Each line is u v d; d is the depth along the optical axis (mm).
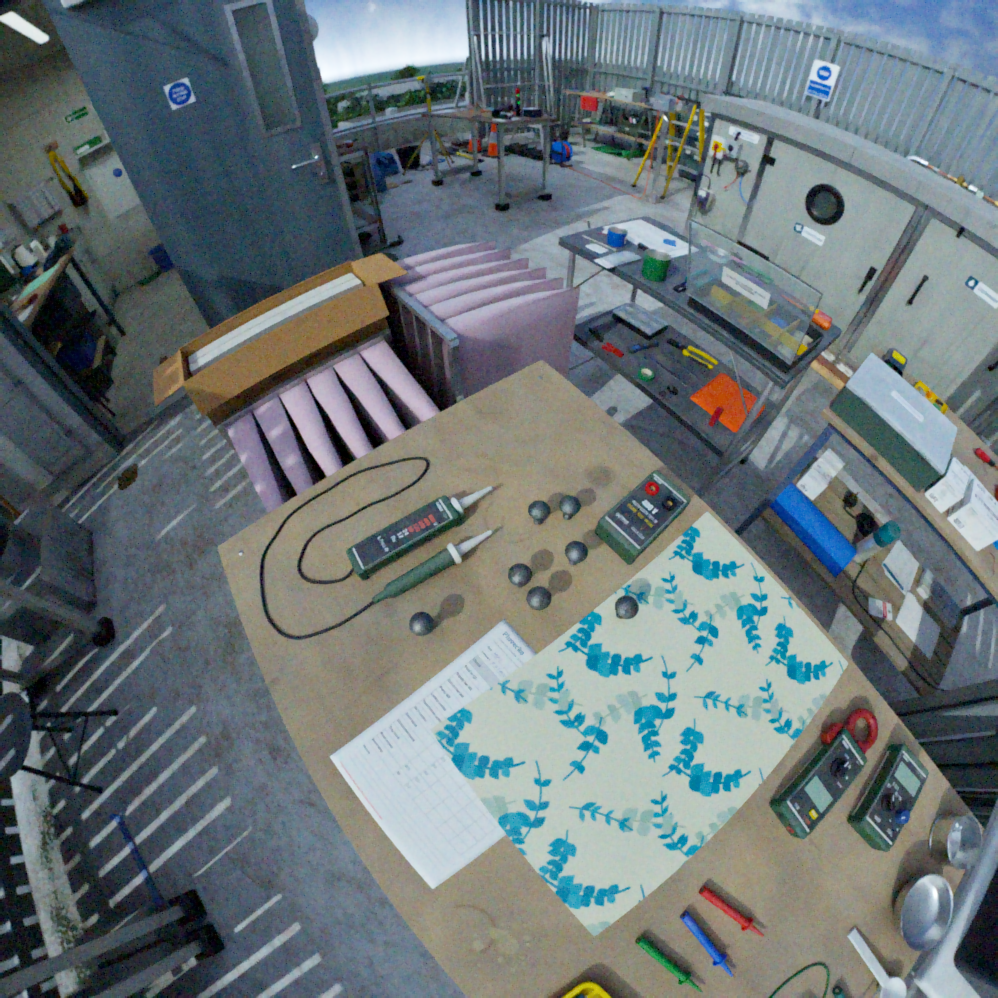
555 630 524
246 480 1678
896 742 389
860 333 1739
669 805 396
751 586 537
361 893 875
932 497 634
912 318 1423
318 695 481
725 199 1966
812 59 2266
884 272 1432
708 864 351
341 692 484
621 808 399
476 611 541
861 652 1180
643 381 1407
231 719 1150
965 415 1375
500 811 405
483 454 676
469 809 409
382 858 374
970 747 557
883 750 387
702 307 970
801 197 1576
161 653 1258
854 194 1327
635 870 356
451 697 482
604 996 261
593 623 524
